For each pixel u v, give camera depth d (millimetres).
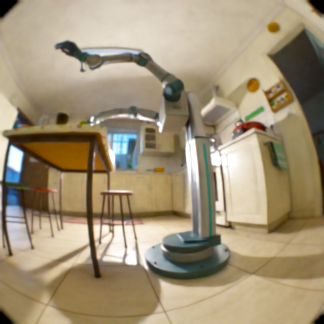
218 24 1080
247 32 1073
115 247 909
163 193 2748
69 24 807
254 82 1369
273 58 1377
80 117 3109
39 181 2210
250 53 1285
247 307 199
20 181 2029
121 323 190
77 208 2170
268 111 1254
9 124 1029
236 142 1199
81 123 594
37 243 613
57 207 2031
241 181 1116
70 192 2194
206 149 812
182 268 527
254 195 957
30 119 2139
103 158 971
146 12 956
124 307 276
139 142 3461
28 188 635
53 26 693
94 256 482
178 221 1995
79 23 866
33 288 179
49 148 708
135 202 2543
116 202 2434
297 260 308
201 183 764
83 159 1019
